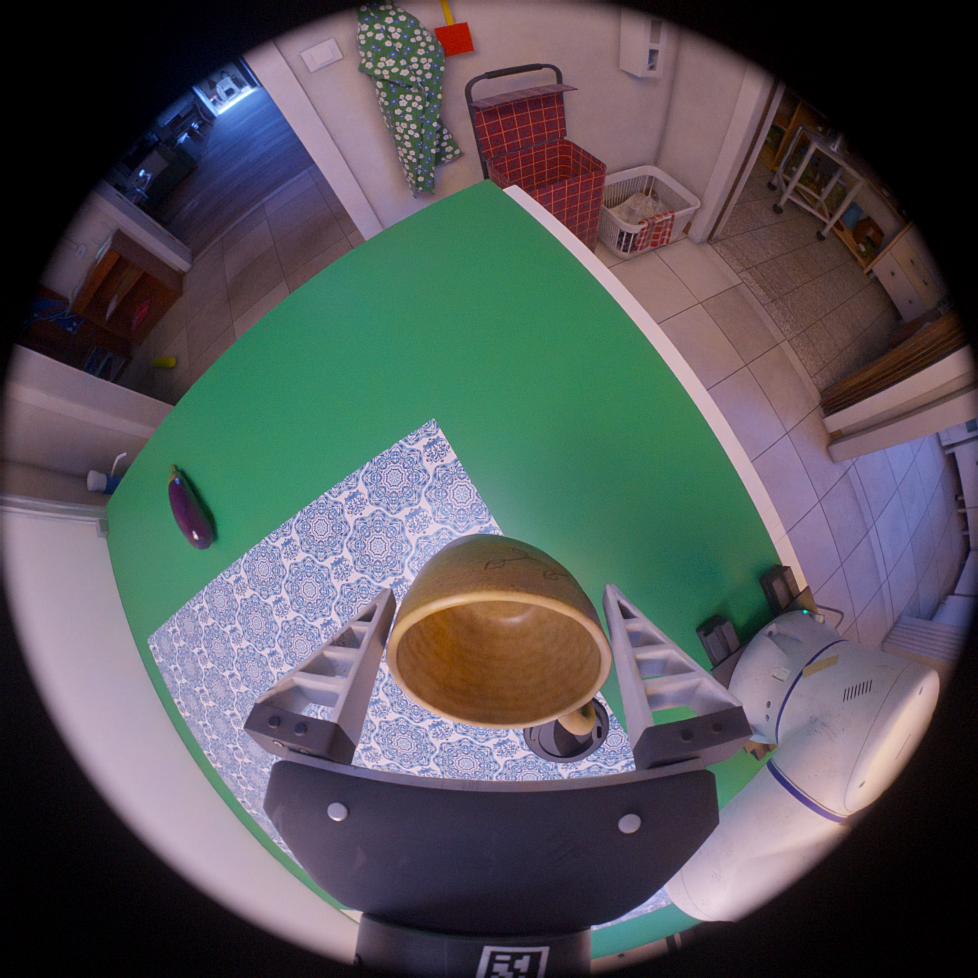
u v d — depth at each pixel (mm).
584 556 476
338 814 64
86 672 358
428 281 549
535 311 521
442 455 513
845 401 1038
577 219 995
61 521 455
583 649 165
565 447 494
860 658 210
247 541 542
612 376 496
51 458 669
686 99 673
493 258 540
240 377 582
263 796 490
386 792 73
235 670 523
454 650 190
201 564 554
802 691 255
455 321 534
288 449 548
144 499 598
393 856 55
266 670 514
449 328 534
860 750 124
